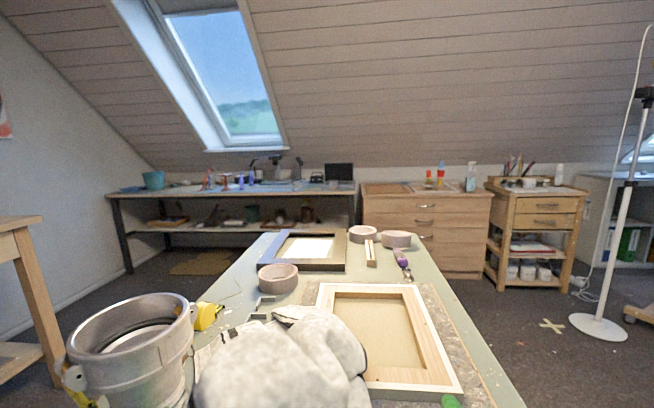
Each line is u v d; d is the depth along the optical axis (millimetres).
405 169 2778
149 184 2426
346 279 770
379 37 1733
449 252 2219
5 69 1758
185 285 2363
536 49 1742
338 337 375
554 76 1885
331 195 2192
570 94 1993
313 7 1618
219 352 265
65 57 1968
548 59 1790
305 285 734
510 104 2091
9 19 1767
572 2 1521
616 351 1486
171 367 365
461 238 2180
